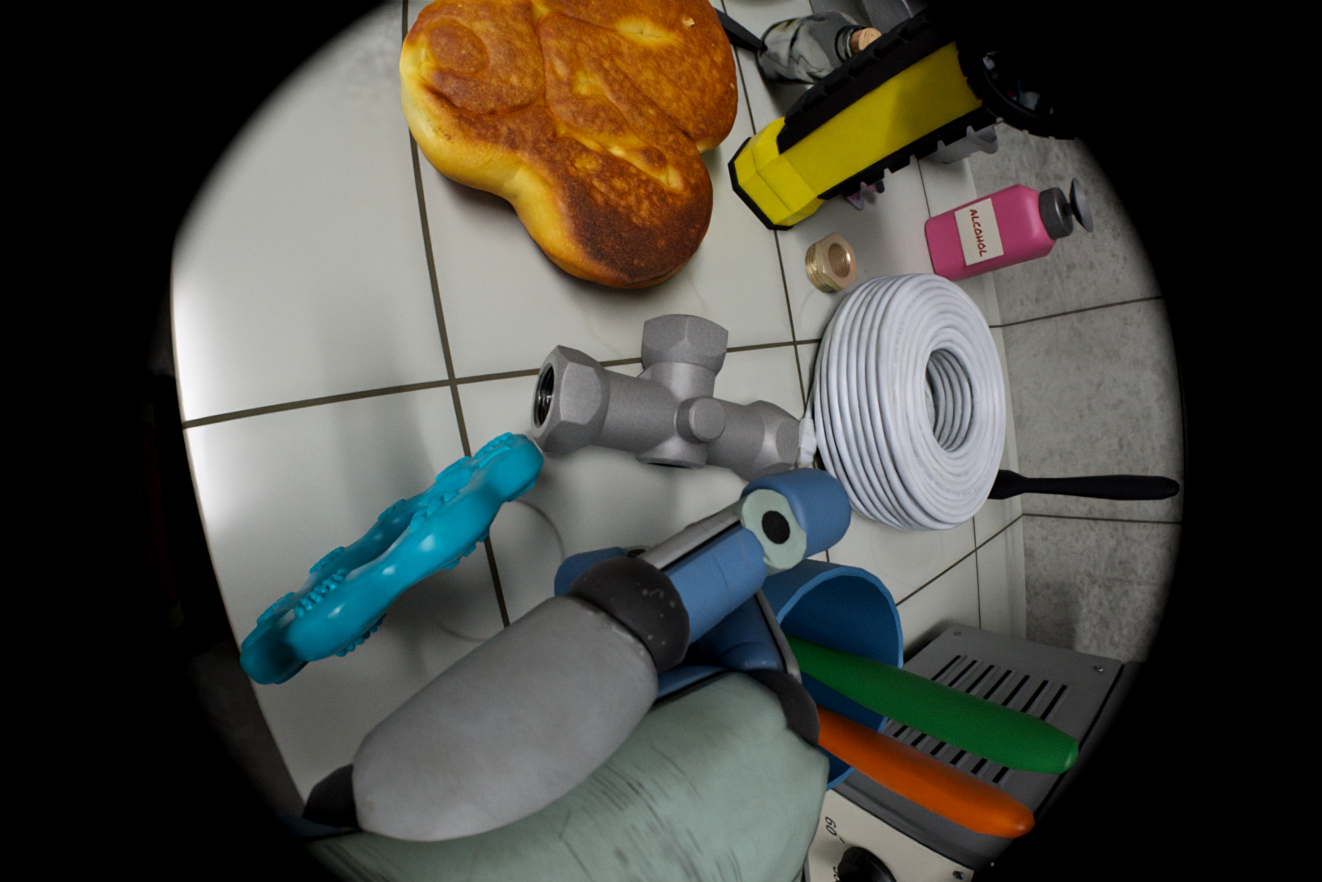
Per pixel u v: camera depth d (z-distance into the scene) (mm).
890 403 238
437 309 184
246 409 150
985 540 410
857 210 321
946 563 372
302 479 159
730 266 260
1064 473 415
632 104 174
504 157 157
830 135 209
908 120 184
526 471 119
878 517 281
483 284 193
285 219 155
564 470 210
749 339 266
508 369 198
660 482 235
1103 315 358
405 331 178
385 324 174
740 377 262
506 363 198
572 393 171
